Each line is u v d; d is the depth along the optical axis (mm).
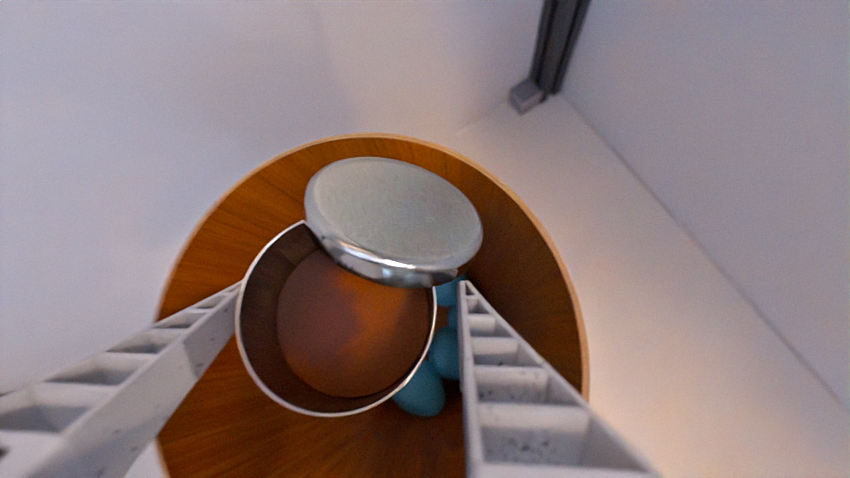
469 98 540
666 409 467
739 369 460
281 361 155
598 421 74
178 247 473
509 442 81
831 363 410
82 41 231
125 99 276
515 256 248
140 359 100
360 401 141
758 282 441
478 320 114
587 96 537
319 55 335
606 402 482
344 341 160
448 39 408
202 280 244
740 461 439
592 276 522
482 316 114
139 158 327
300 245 158
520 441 80
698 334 478
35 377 562
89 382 101
